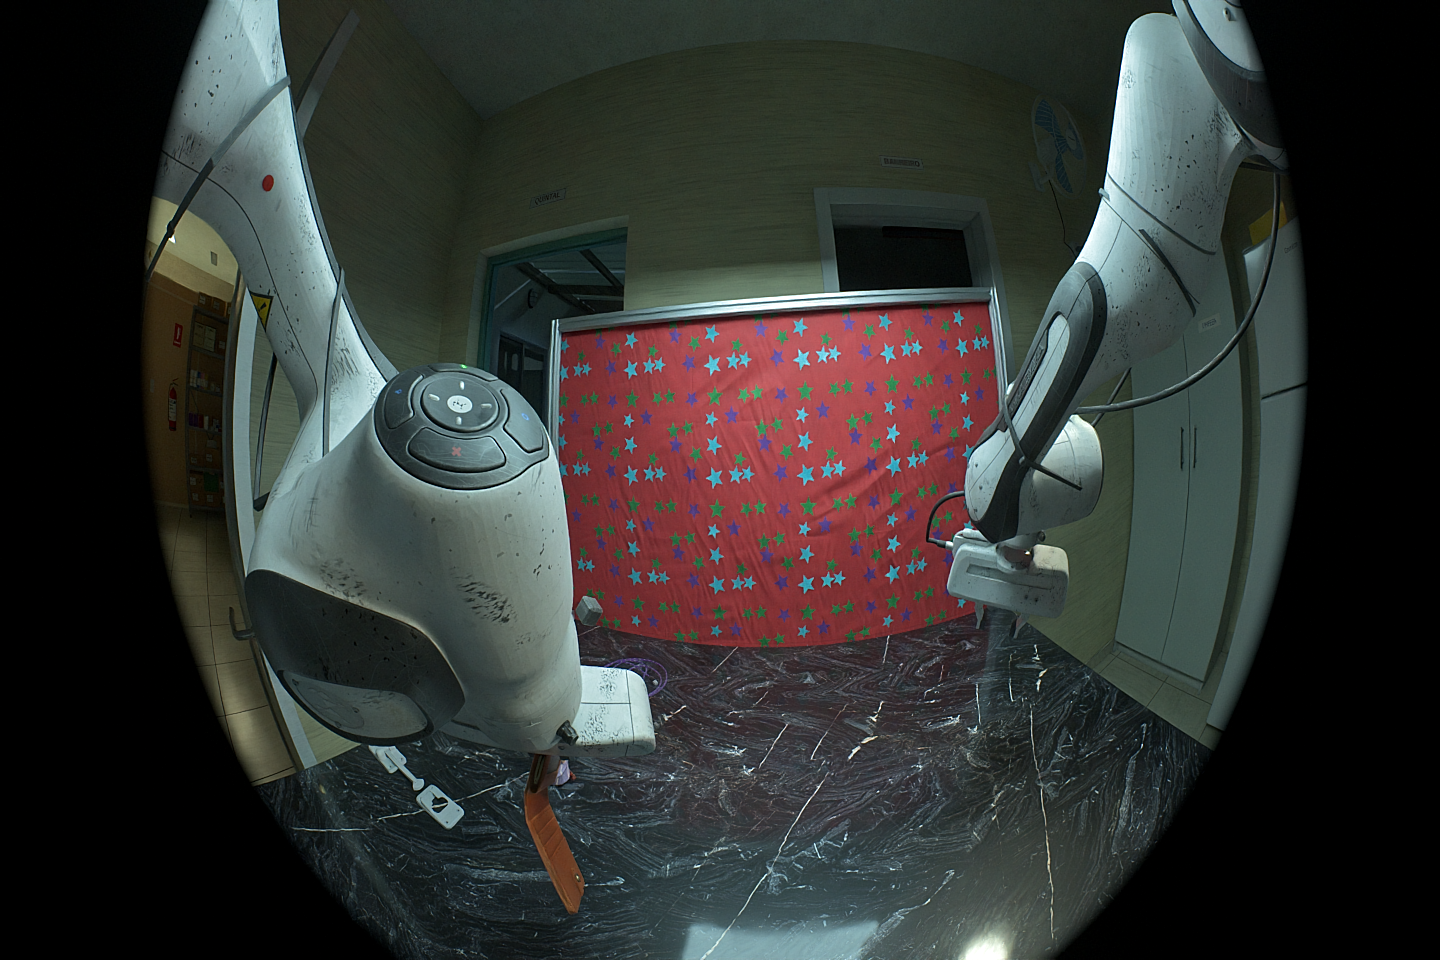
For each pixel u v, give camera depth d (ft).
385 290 3.291
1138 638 1.582
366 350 0.402
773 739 1.554
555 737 0.411
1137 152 0.251
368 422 0.219
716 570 2.819
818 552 2.705
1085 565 2.761
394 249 3.422
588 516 3.076
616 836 0.826
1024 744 0.780
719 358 3.098
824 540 2.713
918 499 2.618
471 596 0.250
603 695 0.602
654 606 2.847
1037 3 2.527
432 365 0.335
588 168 4.557
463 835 0.470
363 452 0.202
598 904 0.446
